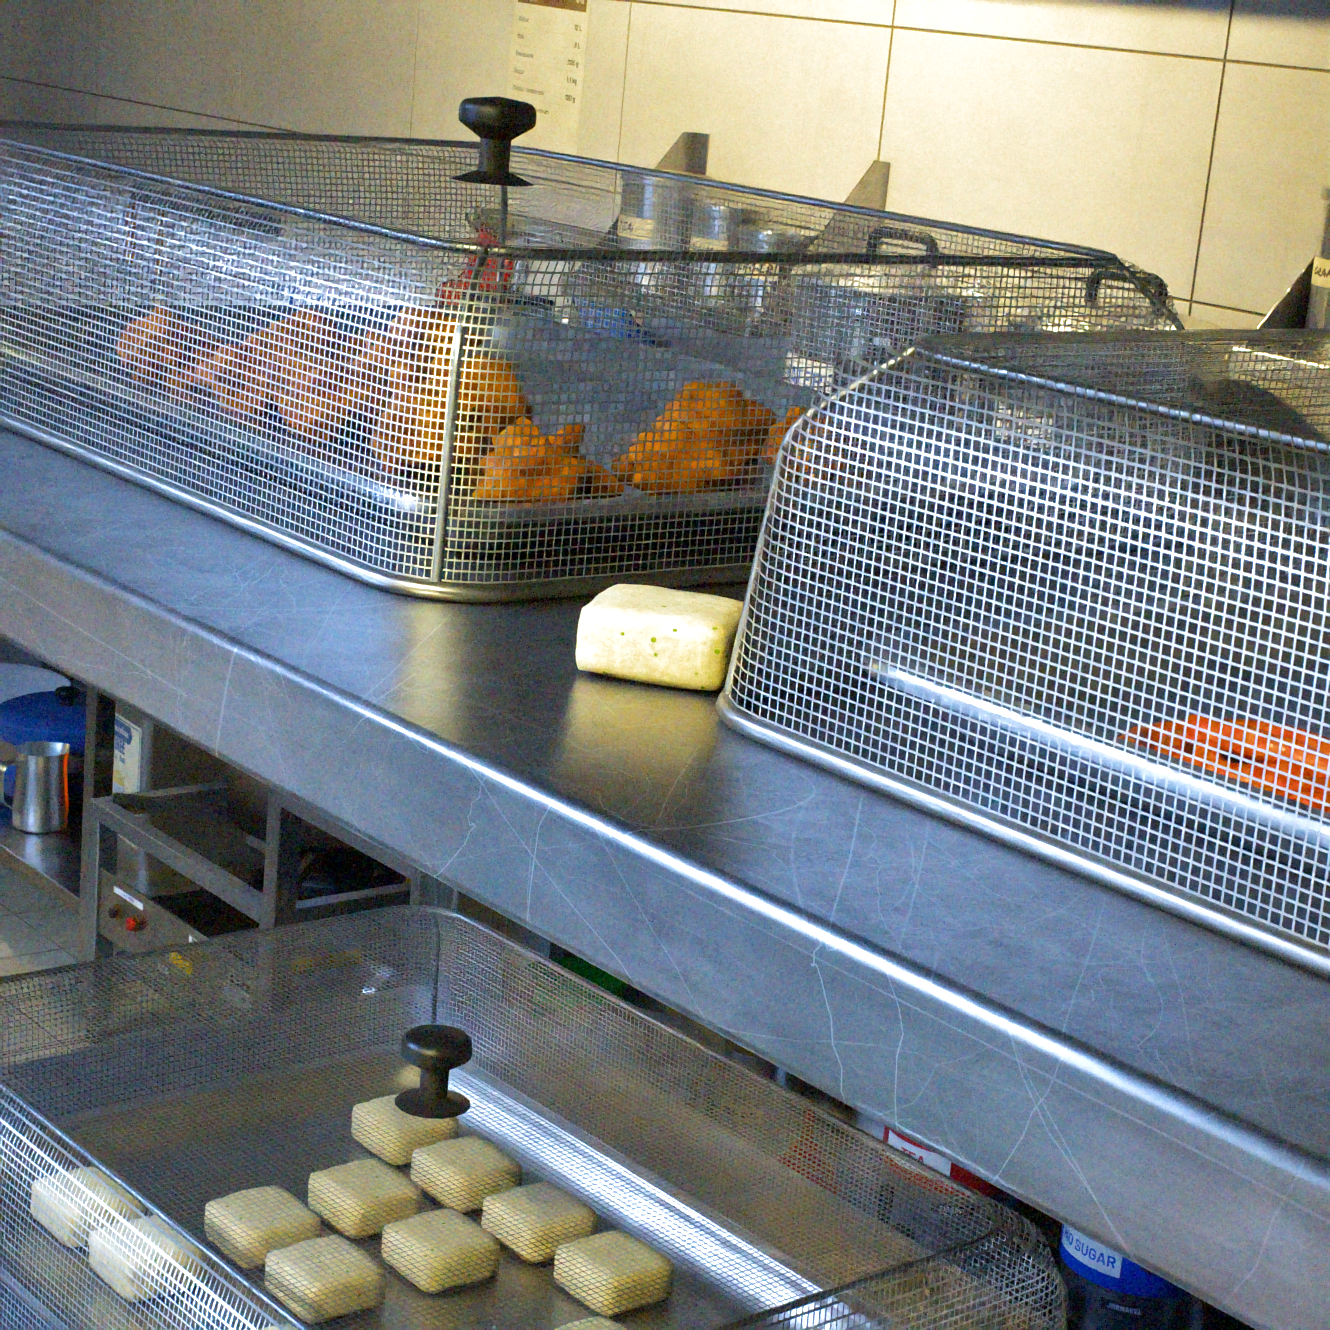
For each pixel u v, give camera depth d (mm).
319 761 662
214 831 4814
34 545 782
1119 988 501
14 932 4943
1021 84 3514
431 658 694
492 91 4442
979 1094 489
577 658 689
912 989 501
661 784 603
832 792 609
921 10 3645
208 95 5176
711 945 547
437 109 4572
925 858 567
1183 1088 456
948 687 625
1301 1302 435
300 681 667
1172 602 742
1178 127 3315
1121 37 3373
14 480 869
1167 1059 468
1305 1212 433
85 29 5548
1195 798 568
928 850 573
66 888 4628
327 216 818
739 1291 1151
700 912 549
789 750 632
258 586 755
